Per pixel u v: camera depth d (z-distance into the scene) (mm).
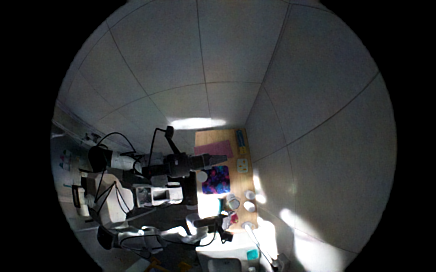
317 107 146
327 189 122
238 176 641
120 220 193
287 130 279
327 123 126
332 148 119
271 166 404
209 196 594
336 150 108
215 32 164
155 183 268
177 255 877
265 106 404
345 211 55
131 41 90
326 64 75
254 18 108
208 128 783
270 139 401
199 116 614
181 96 425
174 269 694
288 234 216
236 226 527
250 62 283
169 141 313
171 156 302
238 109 583
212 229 331
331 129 118
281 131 314
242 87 415
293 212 227
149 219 1084
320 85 117
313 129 172
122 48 90
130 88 273
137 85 278
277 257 183
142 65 204
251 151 674
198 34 164
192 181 1184
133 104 370
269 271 206
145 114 479
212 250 417
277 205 335
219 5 68
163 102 433
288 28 99
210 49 226
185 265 773
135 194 423
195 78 341
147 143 904
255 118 543
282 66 217
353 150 66
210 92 431
